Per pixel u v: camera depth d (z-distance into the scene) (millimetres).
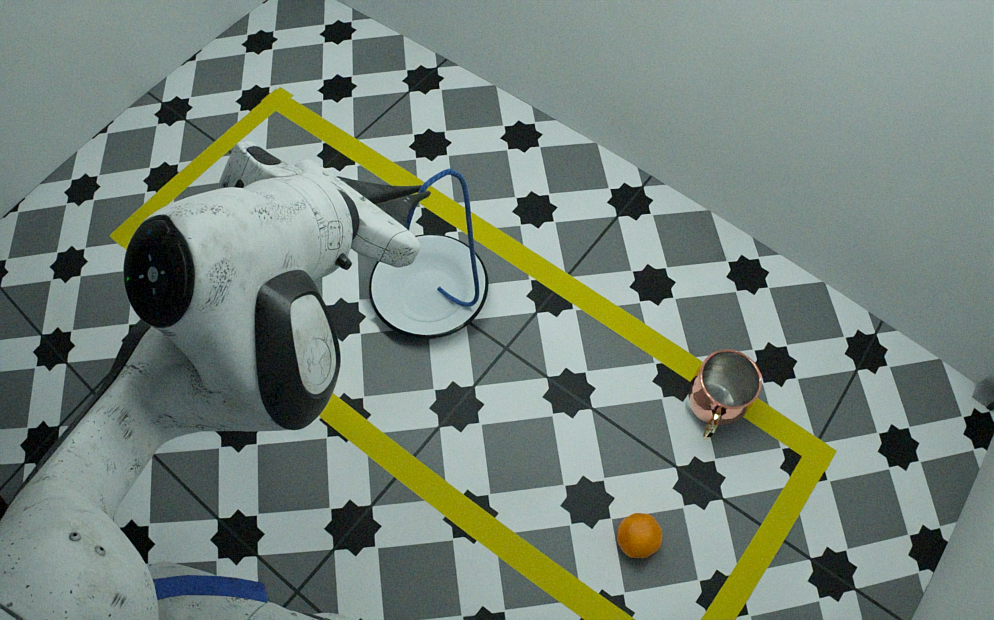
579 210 1230
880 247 1033
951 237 928
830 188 1019
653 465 1028
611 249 1194
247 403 493
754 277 1173
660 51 1044
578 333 1124
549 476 1020
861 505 997
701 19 953
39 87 1144
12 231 1205
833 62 865
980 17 693
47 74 1144
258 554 961
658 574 956
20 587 309
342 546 970
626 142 1244
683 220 1223
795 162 1029
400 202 724
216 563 952
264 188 539
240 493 1000
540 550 971
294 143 1294
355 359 1100
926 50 766
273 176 568
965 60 740
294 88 1358
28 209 1228
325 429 1048
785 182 1071
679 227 1216
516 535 981
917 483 1010
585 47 1137
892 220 981
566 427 1054
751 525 986
